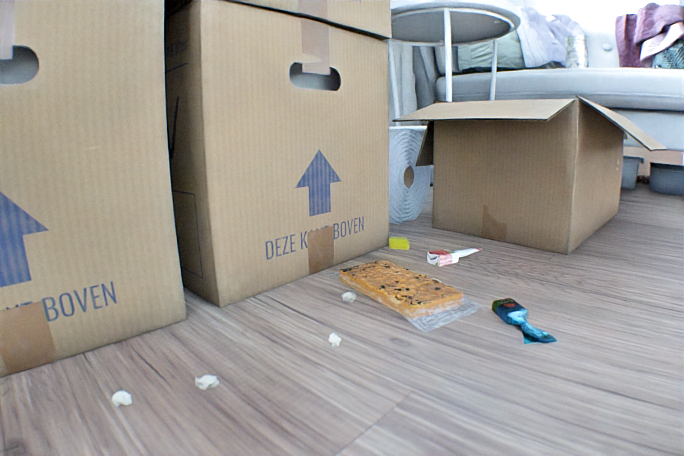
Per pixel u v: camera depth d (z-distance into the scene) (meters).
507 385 0.259
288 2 0.409
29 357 0.267
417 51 1.424
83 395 0.247
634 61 1.231
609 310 0.355
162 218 0.347
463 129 0.653
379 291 0.415
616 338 0.300
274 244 0.454
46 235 0.272
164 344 0.330
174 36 0.383
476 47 1.293
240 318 0.386
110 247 0.314
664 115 0.935
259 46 0.396
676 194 1.140
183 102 0.388
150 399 0.251
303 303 0.422
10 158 0.243
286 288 0.465
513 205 0.603
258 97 0.406
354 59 0.512
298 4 0.419
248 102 0.398
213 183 0.382
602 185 0.659
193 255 0.428
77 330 0.298
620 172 0.800
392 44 1.255
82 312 0.301
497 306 0.369
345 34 0.491
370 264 0.501
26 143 0.251
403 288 0.417
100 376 0.273
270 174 0.435
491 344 0.318
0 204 0.242
